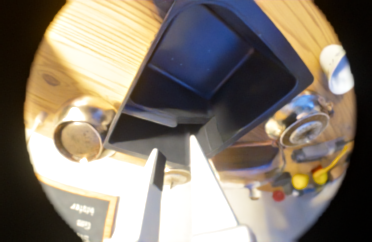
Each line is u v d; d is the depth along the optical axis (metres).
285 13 0.179
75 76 0.223
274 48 0.114
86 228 0.263
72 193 0.292
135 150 0.207
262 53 0.190
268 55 0.162
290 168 0.560
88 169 0.355
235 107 0.208
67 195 0.282
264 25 0.101
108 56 0.207
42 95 0.239
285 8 0.175
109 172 0.385
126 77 0.234
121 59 0.213
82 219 0.270
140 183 0.103
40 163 0.286
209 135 0.234
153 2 0.166
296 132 0.224
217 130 0.222
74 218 0.260
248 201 0.638
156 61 0.216
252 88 0.194
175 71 0.230
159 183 0.108
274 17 0.184
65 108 0.196
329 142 0.424
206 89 0.258
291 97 0.153
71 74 0.219
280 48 0.114
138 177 0.426
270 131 0.264
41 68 0.203
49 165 0.299
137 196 0.095
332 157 0.551
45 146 0.317
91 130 0.200
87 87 0.240
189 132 0.288
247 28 0.113
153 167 0.112
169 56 0.212
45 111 0.267
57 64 0.204
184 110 0.209
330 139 0.434
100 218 0.295
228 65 0.229
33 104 0.251
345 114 0.347
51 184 0.272
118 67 0.221
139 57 0.213
